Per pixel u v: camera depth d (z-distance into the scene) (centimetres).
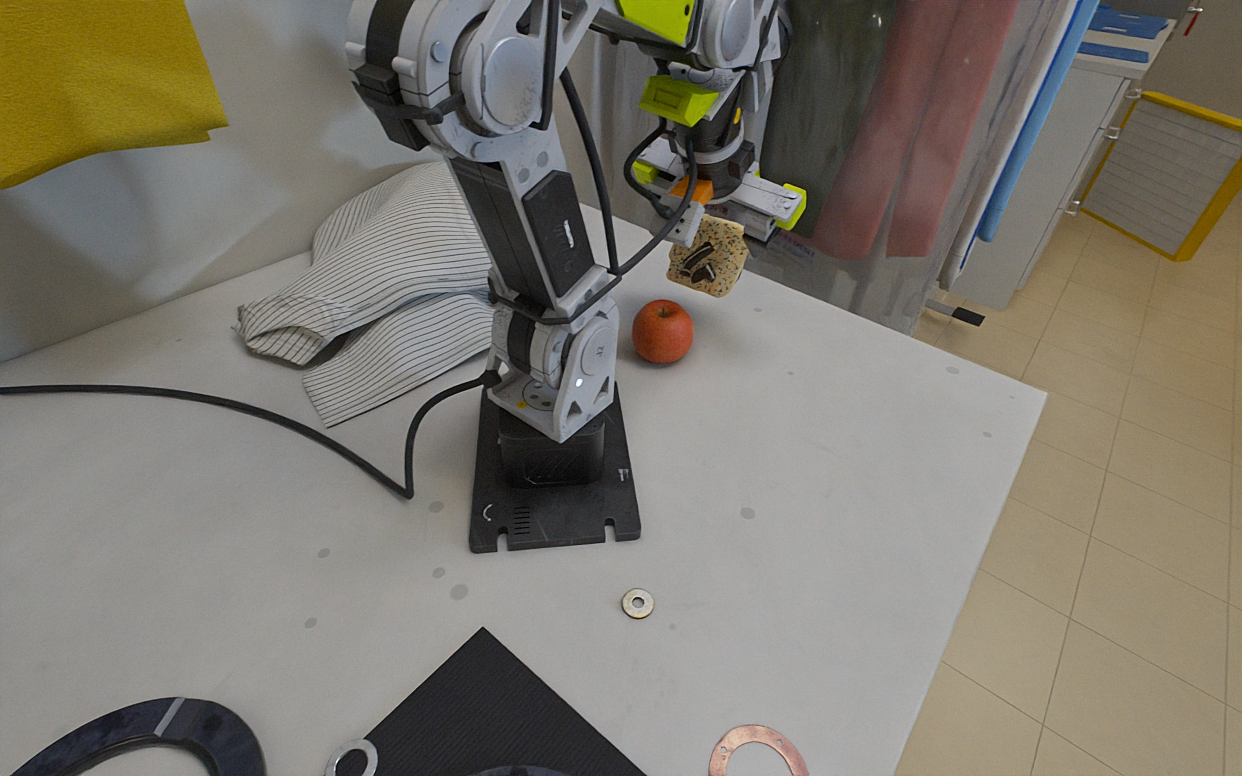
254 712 36.3
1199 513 170.5
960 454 56.0
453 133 27.6
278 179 71.8
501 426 46.3
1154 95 290.6
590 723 36.8
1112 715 127.1
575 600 42.9
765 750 36.2
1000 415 60.5
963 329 235.1
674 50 39.1
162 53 46.2
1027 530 162.7
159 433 52.7
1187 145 278.3
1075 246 296.1
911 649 41.5
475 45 25.8
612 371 46.7
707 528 48.2
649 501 50.0
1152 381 216.2
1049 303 253.6
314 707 36.7
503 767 33.9
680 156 52.2
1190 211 281.0
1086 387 211.5
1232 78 407.7
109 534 44.9
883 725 37.7
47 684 36.9
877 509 50.6
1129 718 126.8
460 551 45.4
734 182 54.1
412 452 47.5
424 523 47.2
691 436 55.9
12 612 40.1
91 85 43.9
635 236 85.5
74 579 42.1
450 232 65.3
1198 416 202.8
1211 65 410.8
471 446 53.5
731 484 51.8
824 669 40.1
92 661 38.0
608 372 46.2
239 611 41.0
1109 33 234.8
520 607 42.3
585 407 45.7
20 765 33.6
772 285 77.3
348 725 36.1
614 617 42.1
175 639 39.4
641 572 44.9
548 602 42.7
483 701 37.1
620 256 80.9
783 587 44.6
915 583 45.4
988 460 55.6
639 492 50.6
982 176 88.1
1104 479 178.5
